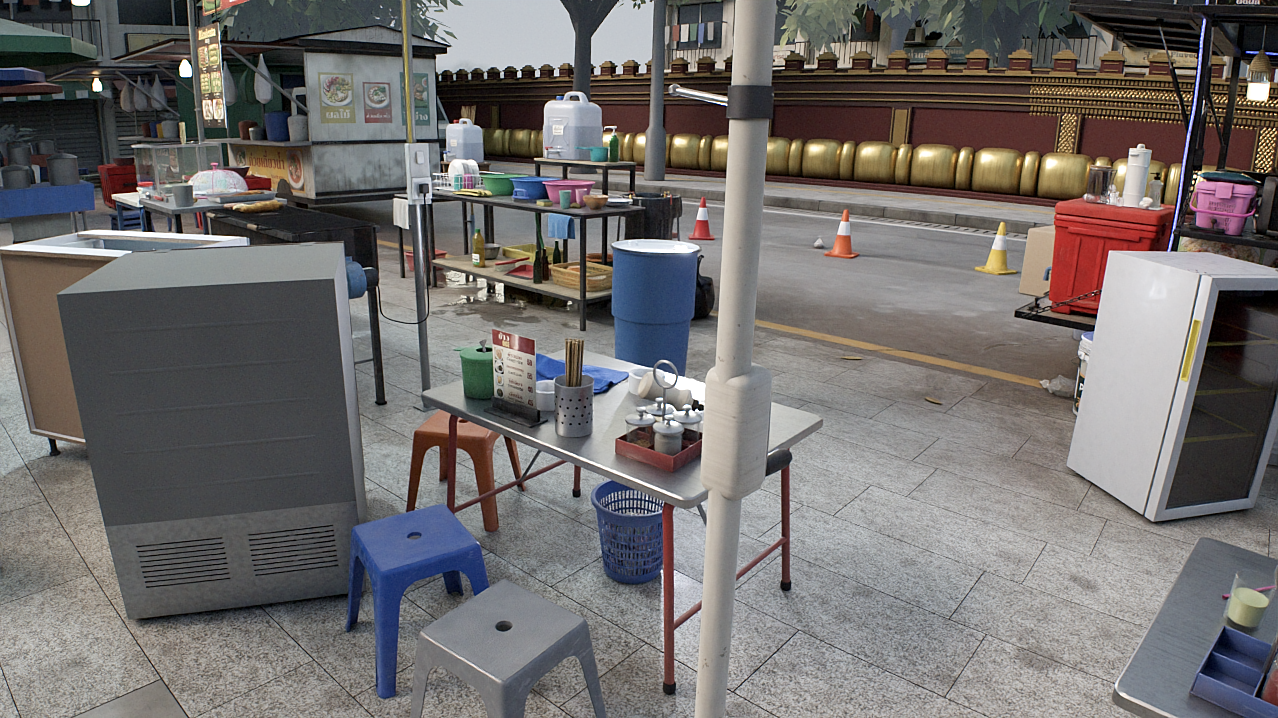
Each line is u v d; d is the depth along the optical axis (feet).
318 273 5.899
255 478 5.971
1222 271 7.394
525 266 17.243
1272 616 3.597
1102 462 8.605
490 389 6.513
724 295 2.535
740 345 2.560
